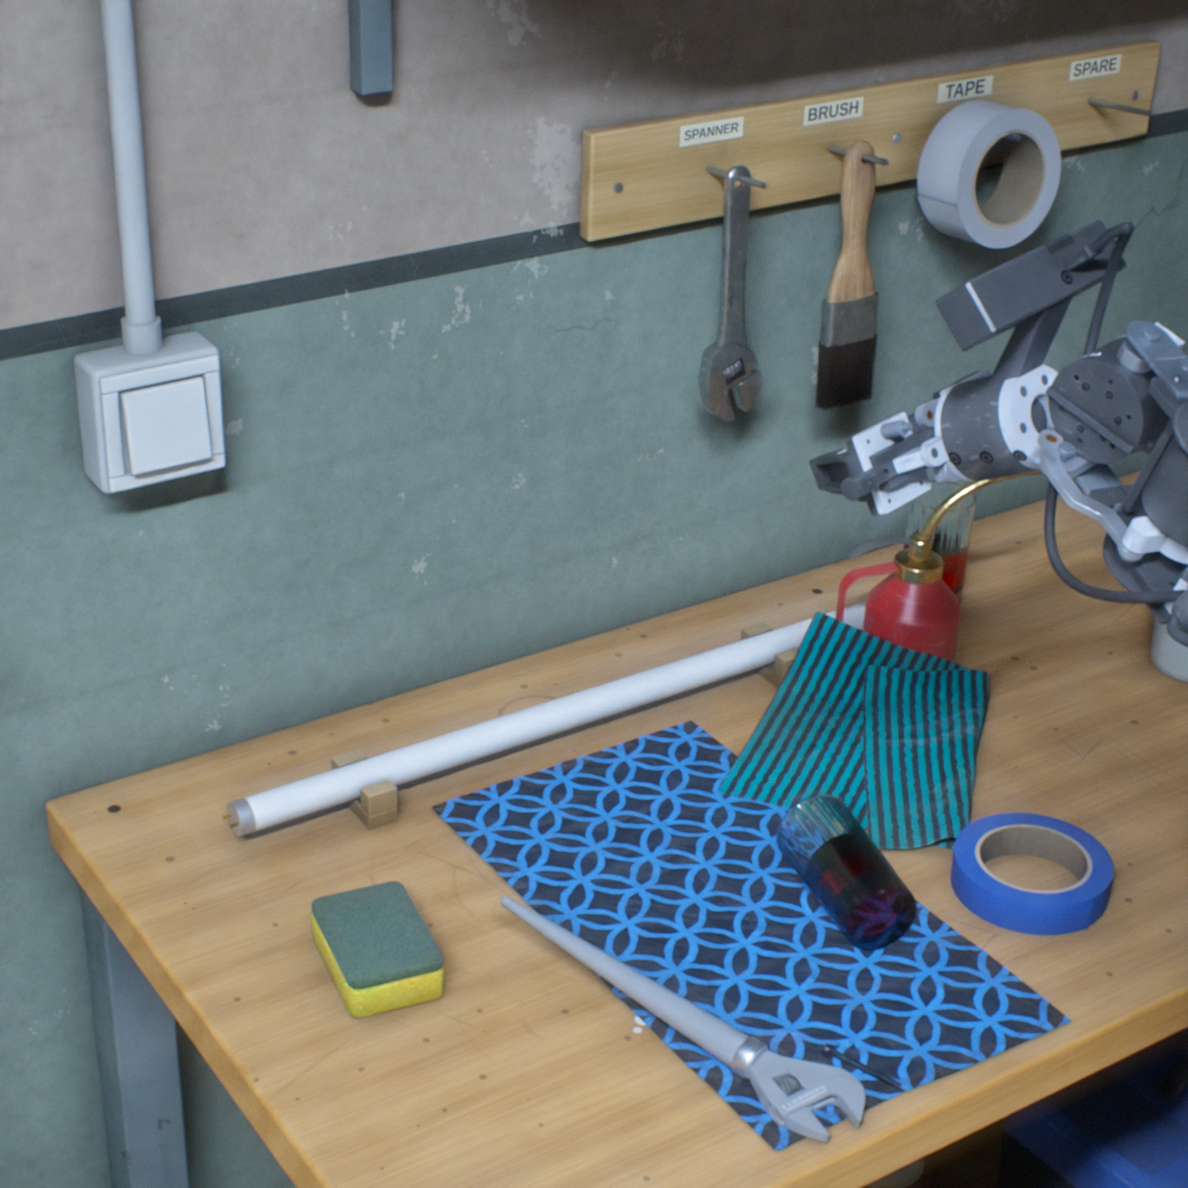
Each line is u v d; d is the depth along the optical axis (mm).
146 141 1397
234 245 1466
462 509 1678
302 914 1462
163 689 1592
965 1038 1370
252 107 1429
